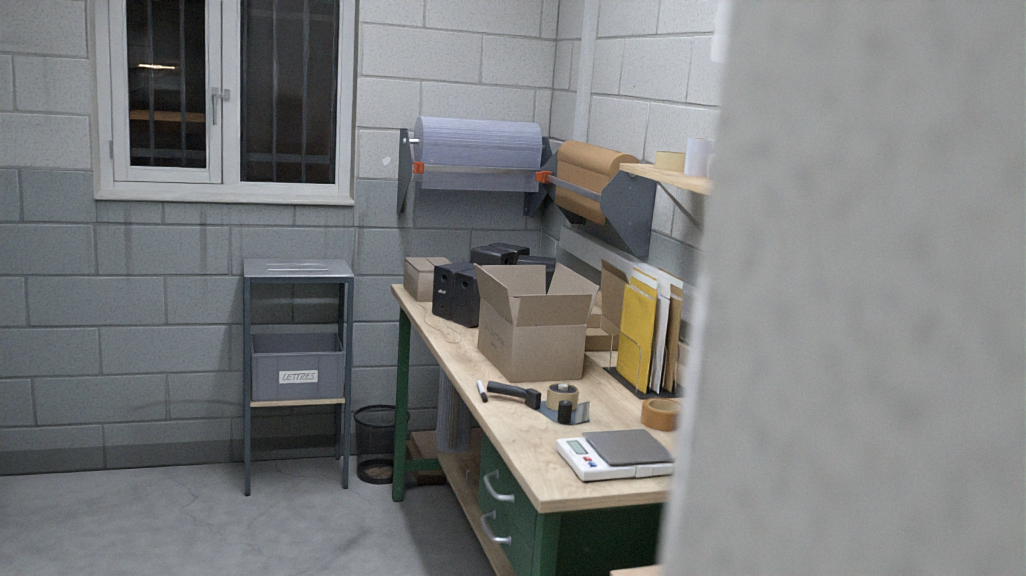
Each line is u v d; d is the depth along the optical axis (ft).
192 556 10.051
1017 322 0.515
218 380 12.103
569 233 11.425
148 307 11.578
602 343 9.037
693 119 8.703
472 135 11.542
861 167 0.644
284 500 11.499
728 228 0.819
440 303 9.836
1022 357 0.512
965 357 0.552
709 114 8.411
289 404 11.398
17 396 11.352
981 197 0.540
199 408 12.118
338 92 12.089
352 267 12.288
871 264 0.634
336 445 12.723
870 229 0.635
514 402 7.471
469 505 10.468
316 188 12.290
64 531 10.350
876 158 0.629
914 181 0.594
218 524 10.783
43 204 10.884
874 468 0.632
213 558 10.045
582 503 5.879
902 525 0.605
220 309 11.869
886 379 0.620
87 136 10.848
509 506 6.746
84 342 11.441
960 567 0.556
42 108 10.617
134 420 11.888
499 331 8.180
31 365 11.309
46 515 10.668
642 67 9.776
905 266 0.602
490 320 8.430
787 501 0.732
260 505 11.322
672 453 6.668
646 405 7.191
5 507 10.772
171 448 12.138
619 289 9.244
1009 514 0.520
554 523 6.046
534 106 12.513
